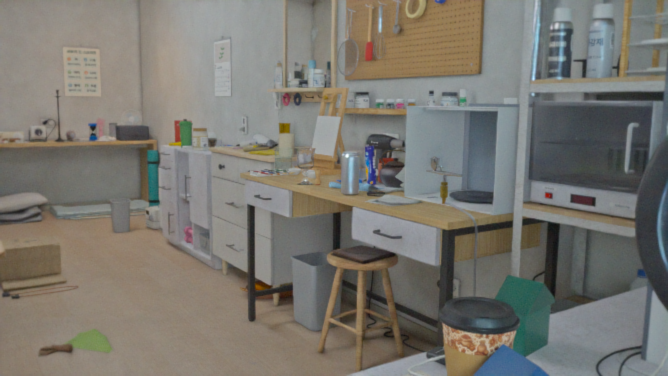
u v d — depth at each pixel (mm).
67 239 4619
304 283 2827
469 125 2262
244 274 3739
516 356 561
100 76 5943
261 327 2856
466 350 607
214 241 3684
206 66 4689
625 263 1901
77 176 5935
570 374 737
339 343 2677
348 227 3191
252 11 3966
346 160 2156
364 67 2952
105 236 4741
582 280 2014
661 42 1489
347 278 3230
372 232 2006
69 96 5805
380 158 2562
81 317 2953
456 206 1788
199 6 4731
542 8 2020
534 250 2193
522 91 1757
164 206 4476
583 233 2000
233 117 4327
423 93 2635
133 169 6237
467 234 1820
